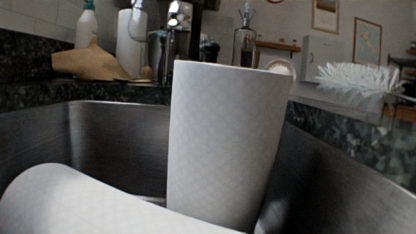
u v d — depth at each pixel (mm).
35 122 242
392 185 99
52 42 402
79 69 372
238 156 180
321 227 163
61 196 138
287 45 1996
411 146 89
